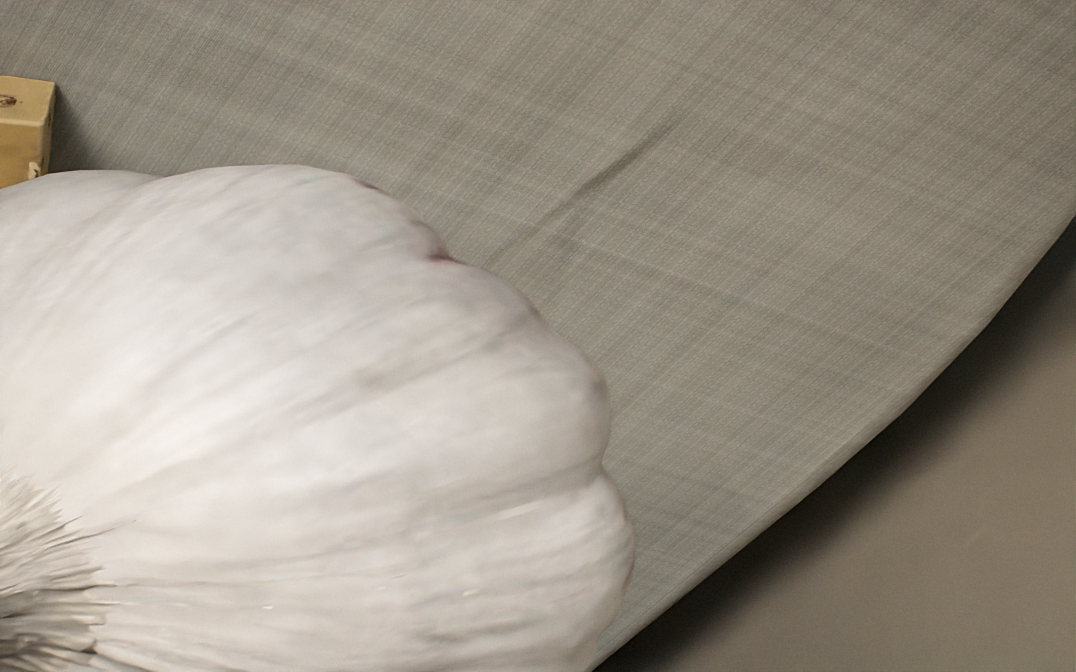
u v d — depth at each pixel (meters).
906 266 0.366
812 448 0.406
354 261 0.113
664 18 0.320
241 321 0.108
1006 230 0.360
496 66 0.326
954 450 0.459
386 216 0.118
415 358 0.110
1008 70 0.331
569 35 0.322
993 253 0.365
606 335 0.377
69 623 0.106
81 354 0.106
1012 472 0.435
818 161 0.345
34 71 0.322
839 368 0.388
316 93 0.328
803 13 0.320
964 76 0.332
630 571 0.122
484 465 0.110
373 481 0.106
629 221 0.354
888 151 0.344
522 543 0.113
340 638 0.107
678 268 0.364
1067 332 0.442
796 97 0.334
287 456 0.105
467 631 0.111
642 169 0.345
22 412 0.106
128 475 0.104
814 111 0.336
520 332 0.116
